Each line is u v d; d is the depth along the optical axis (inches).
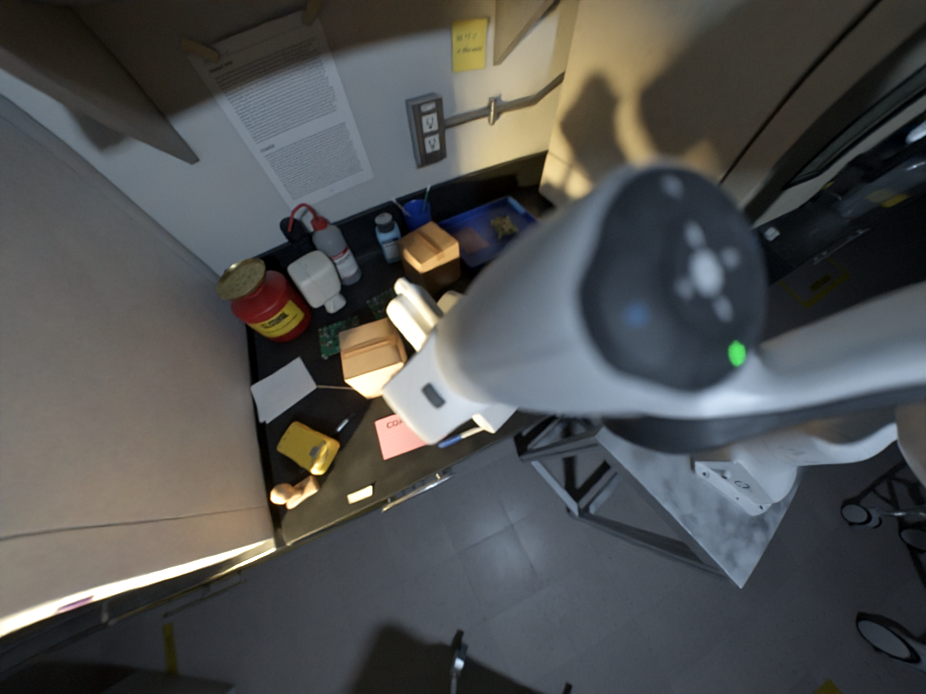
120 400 10.25
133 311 12.51
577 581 39.97
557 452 29.41
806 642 31.50
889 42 6.63
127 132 9.63
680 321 2.17
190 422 13.61
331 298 20.75
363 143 18.99
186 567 10.68
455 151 22.61
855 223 23.48
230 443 15.88
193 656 38.21
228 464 14.98
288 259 23.65
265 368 21.18
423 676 36.13
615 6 11.91
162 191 15.28
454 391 7.06
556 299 2.51
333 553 44.81
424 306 8.85
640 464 18.11
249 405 19.35
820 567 35.24
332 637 39.19
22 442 6.48
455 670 33.26
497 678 35.28
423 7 13.26
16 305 7.42
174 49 10.43
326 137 17.43
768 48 8.23
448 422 7.30
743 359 2.38
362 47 13.97
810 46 7.49
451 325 6.03
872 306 3.52
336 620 40.26
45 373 7.69
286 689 35.99
